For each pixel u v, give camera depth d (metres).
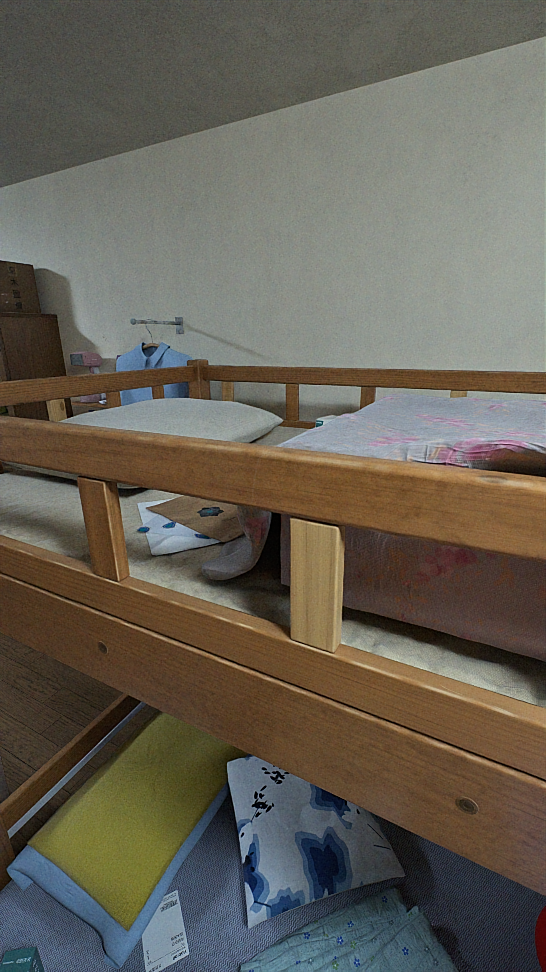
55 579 0.596
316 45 1.270
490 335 1.521
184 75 1.407
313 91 1.507
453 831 0.399
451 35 1.232
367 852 1.196
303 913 1.152
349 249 1.654
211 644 0.483
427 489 0.317
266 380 1.589
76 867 1.180
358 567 0.443
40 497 0.883
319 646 0.412
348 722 0.420
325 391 1.867
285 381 1.555
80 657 0.623
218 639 0.475
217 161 1.791
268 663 0.450
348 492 0.347
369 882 1.171
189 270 2.002
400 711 0.389
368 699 0.402
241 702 0.485
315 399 1.899
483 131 1.366
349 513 0.352
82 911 1.130
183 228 1.954
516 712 0.342
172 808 1.301
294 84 1.464
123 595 0.533
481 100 1.346
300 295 1.794
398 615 0.437
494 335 1.515
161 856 1.191
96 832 1.240
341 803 1.301
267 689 0.459
